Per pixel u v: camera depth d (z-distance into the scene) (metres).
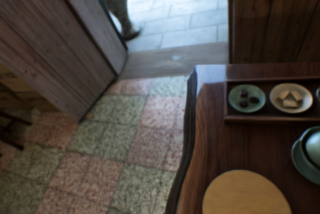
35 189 1.433
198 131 0.470
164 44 1.989
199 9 2.179
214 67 0.575
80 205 1.247
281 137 0.401
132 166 1.298
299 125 0.401
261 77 0.503
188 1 2.365
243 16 1.093
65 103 1.515
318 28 1.003
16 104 2.030
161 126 1.414
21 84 1.575
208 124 0.472
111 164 1.357
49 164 1.533
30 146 1.728
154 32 2.183
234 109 0.466
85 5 1.436
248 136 0.424
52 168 1.500
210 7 2.135
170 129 1.375
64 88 1.470
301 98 0.413
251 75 0.517
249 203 0.339
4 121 2.099
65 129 1.712
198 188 0.394
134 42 2.190
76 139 1.600
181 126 1.362
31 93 1.671
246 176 0.366
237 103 0.466
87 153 1.479
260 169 0.378
